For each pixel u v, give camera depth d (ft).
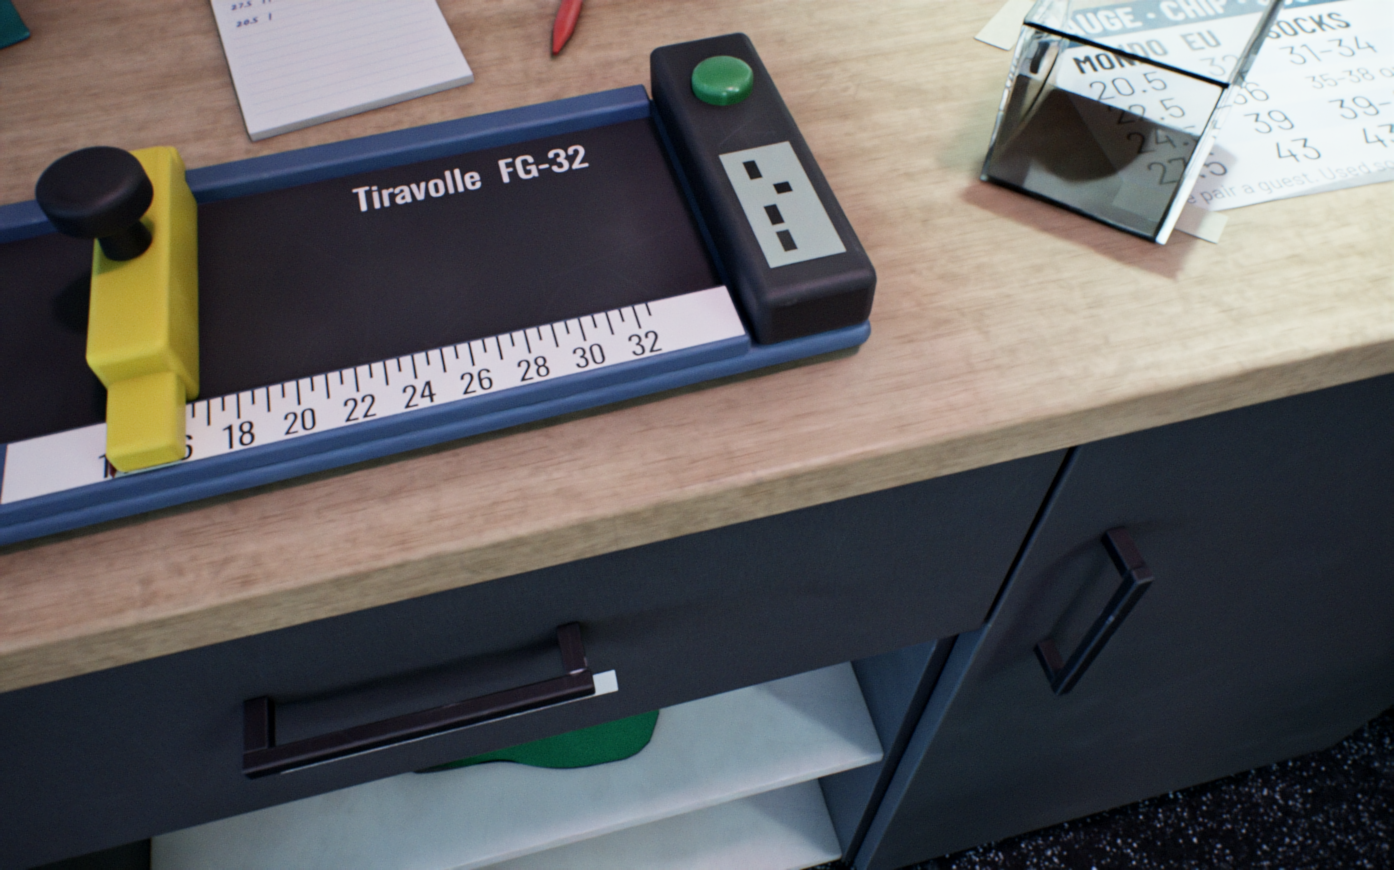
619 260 1.321
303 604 1.162
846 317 1.227
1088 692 2.331
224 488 1.157
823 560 1.473
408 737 1.359
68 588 1.126
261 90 1.601
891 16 1.709
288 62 1.642
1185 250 1.387
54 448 1.136
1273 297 1.335
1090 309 1.329
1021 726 2.416
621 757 2.585
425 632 1.351
